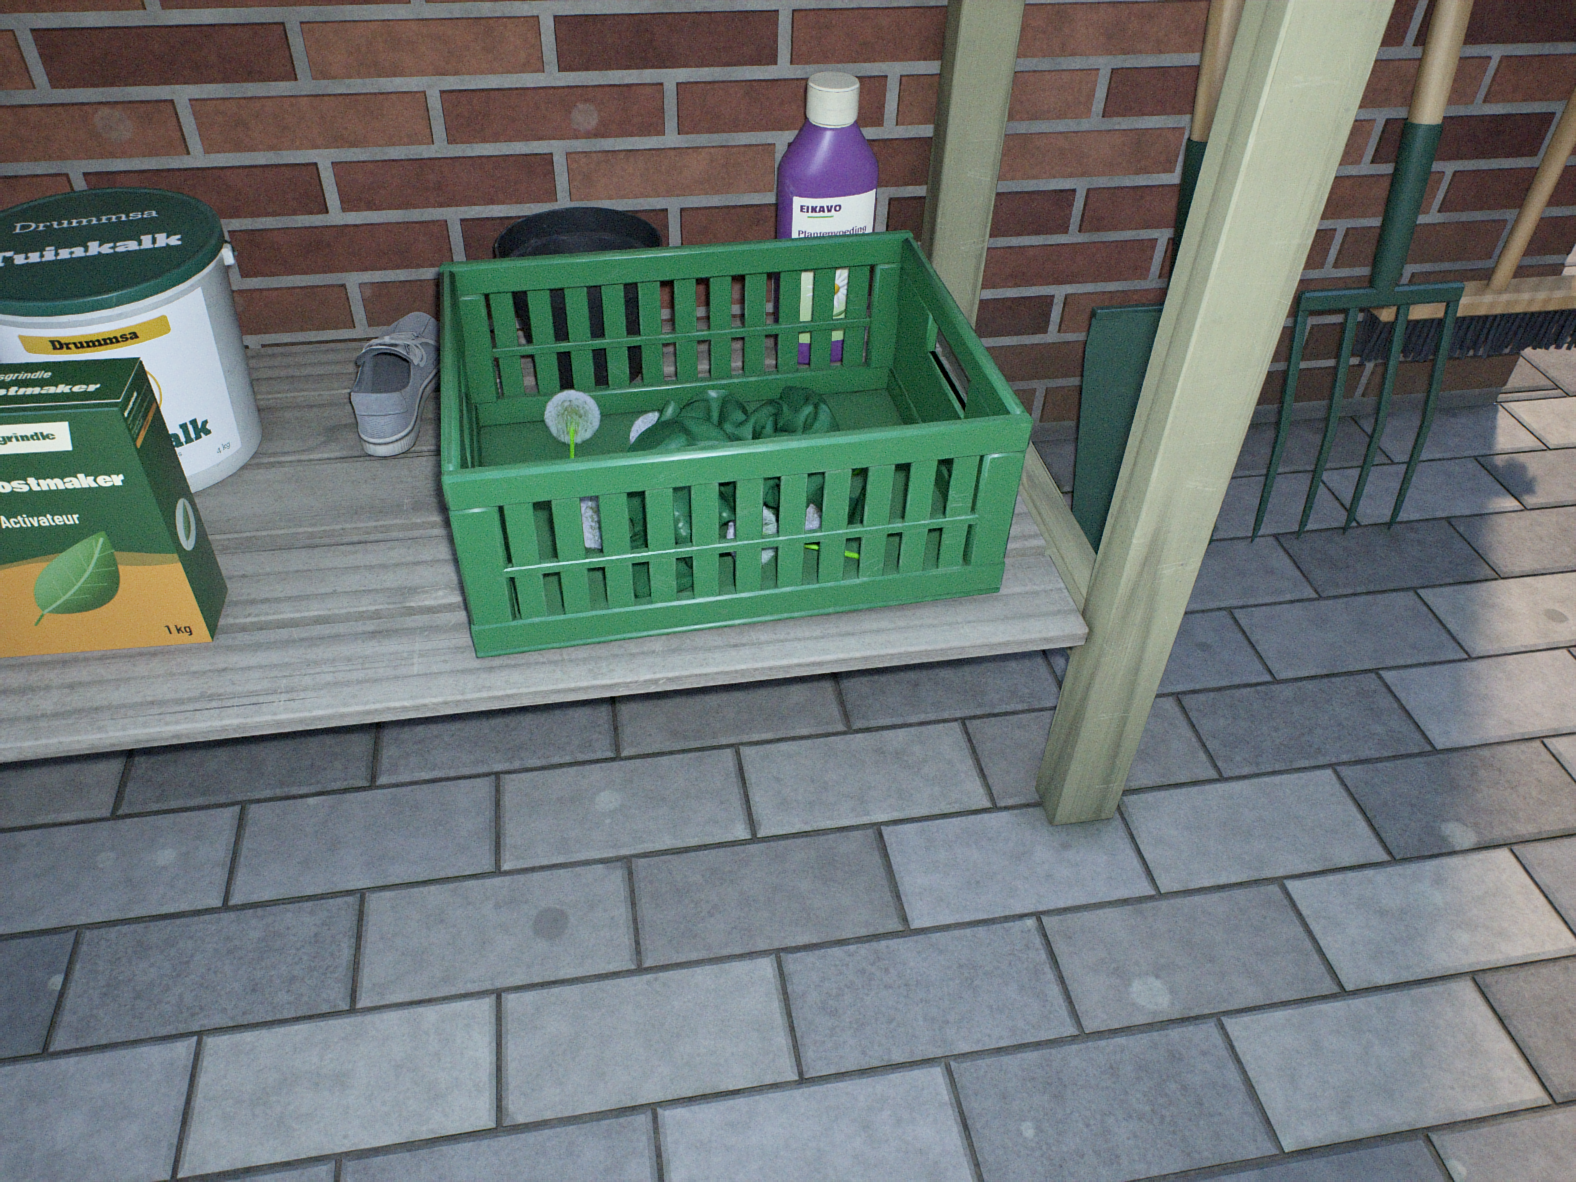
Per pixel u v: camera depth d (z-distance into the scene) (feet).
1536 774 3.692
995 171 3.918
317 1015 3.014
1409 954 3.211
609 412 3.579
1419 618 4.210
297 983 3.056
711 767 3.619
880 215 4.196
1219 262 2.304
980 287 4.198
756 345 3.556
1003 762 3.667
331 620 3.011
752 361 3.589
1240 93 2.162
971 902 3.294
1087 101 4.040
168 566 2.731
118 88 3.503
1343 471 4.854
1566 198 4.642
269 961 3.099
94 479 2.552
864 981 3.107
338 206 3.844
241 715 2.731
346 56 3.544
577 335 3.410
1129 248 4.446
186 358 3.091
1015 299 4.507
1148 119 4.133
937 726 3.769
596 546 3.076
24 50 3.395
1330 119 2.145
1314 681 3.963
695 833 3.439
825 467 2.682
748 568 2.843
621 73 3.725
